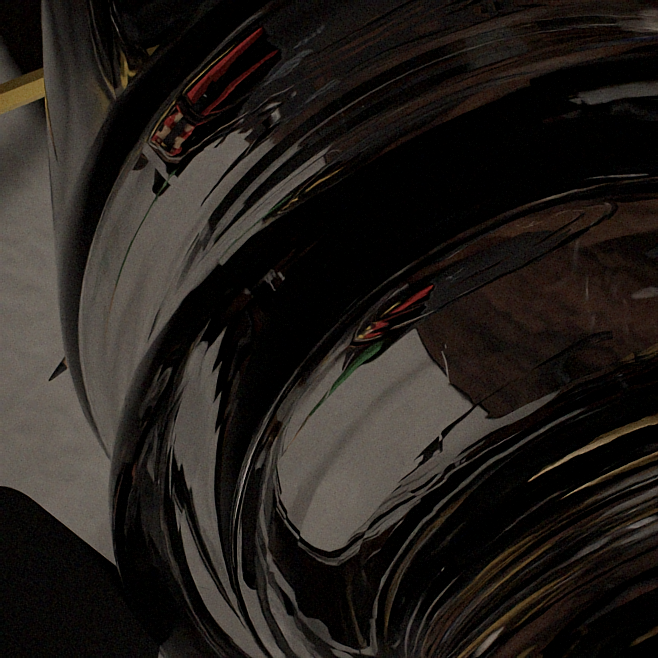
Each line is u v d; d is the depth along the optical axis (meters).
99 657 0.109
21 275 0.387
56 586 0.110
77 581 0.113
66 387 0.383
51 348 0.384
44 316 0.387
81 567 0.115
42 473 0.366
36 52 0.423
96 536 0.370
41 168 0.406
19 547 0.109
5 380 0.370
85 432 0.381
